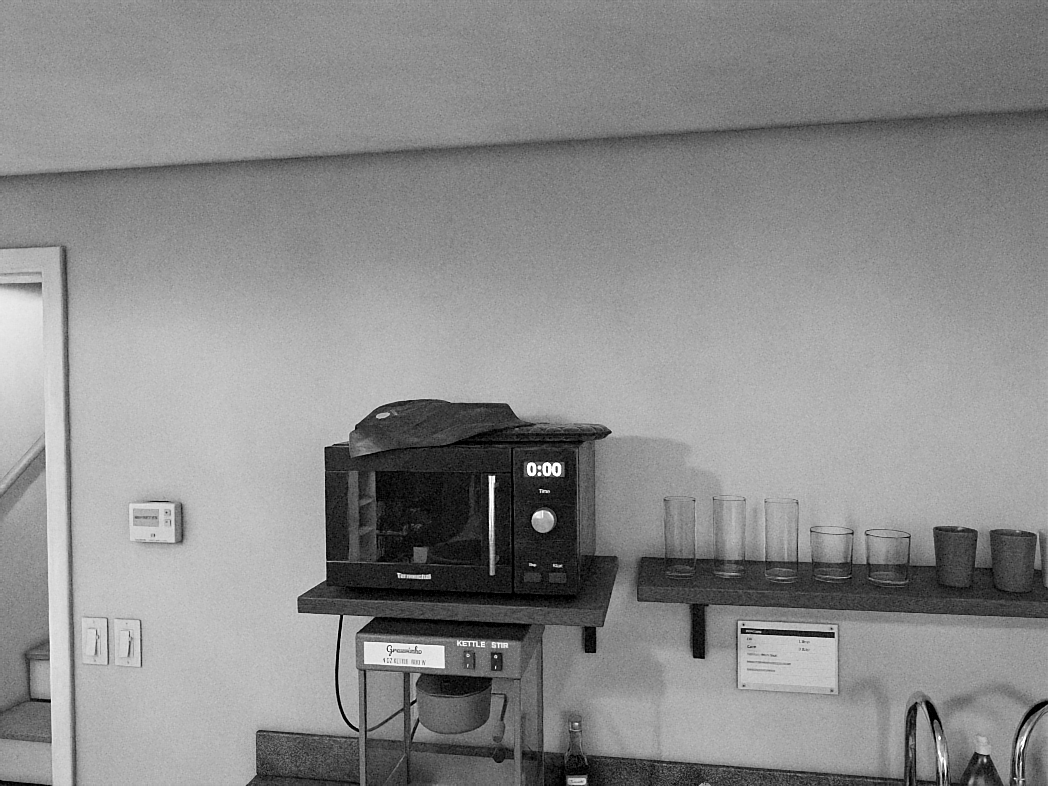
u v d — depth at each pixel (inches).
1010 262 62.04
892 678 64.22
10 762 113.76
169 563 75.57
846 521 64.60
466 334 69.94
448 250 70.07
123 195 75.64
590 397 68.11
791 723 65.70
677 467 66.92
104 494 76.66
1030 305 61.85
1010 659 62.63
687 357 66.59
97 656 76.92
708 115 61.57
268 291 73.19
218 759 75.08
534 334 68.86
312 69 51.51
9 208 77.88
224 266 73.93
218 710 74.98
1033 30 46.63
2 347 119.72
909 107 60.15
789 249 64.95
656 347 67.03
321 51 48.66
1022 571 55.42
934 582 58.47
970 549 56.76
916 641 63.84
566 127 64.24
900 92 56.87
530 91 55.94
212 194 73.99
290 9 43.03
